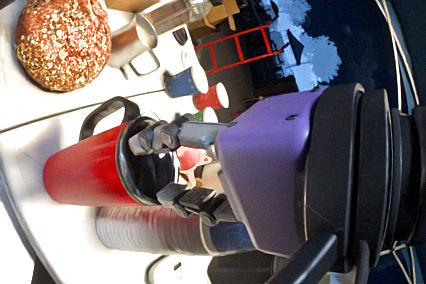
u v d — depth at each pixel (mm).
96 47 314
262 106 92
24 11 218
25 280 246
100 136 223
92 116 273
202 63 3079
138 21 408
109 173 198
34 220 239
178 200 166
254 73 7023
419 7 836
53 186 251
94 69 321
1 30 212
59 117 312
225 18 2326
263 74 9230
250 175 79
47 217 259
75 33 274
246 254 630
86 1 292
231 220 127
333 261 51
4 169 218
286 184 70
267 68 11708
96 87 393
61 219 279
